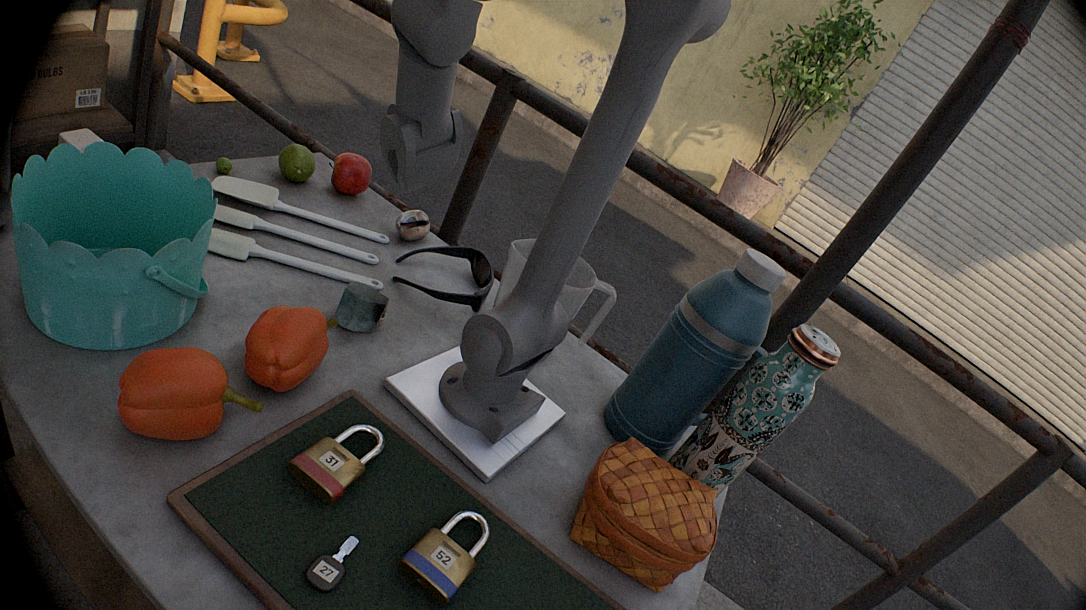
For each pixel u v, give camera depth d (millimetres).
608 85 416
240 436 435
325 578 361
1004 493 824
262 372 456
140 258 387
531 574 450
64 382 384
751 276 557
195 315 511
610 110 417
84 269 365
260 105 1257
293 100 2471
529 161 3418
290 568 360
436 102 574
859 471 2128
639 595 498
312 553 376
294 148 776
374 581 382
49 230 445
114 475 354
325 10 4380
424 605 386
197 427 388
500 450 550
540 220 2687
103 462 356
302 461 413
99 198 481
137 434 388
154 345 459
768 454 1903
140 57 1048
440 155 655
